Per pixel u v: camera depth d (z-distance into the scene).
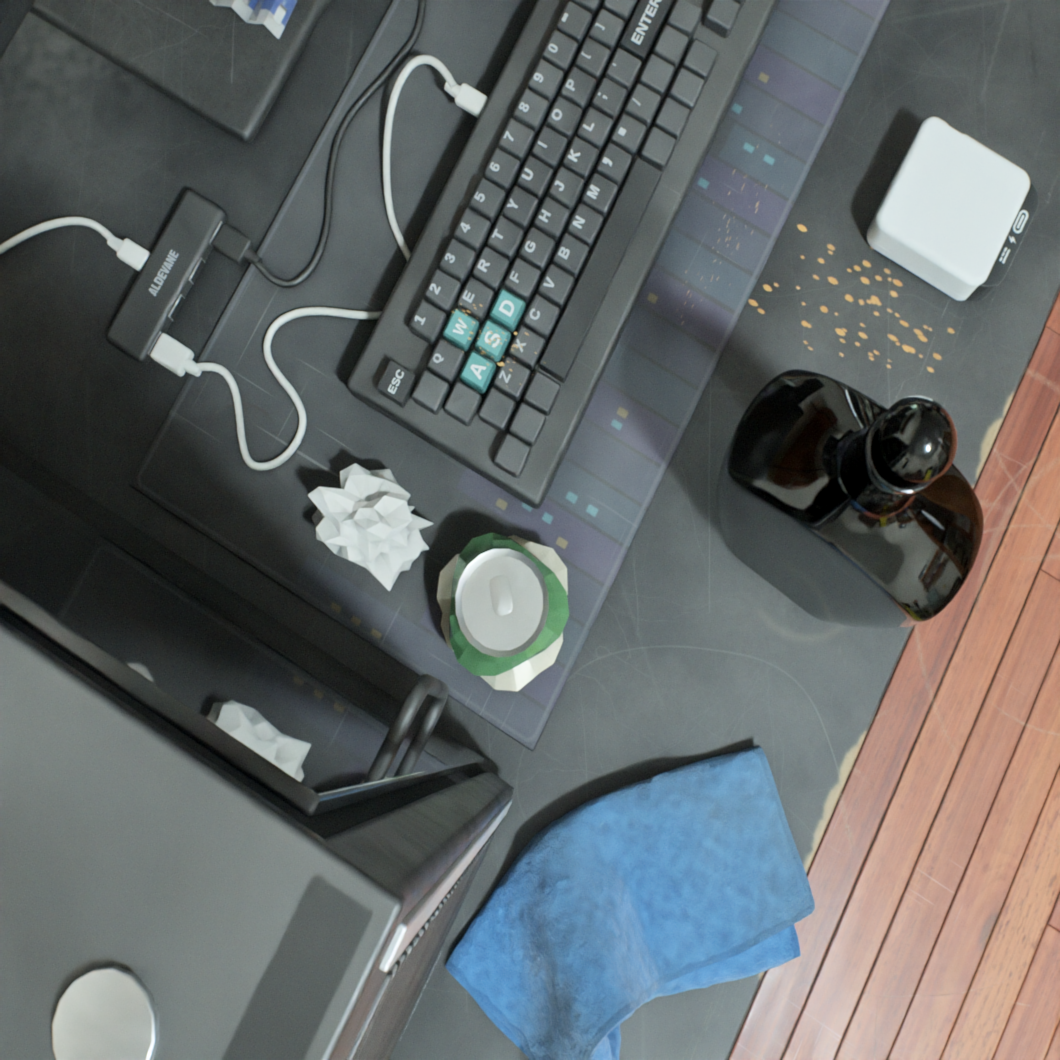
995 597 1.399
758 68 0.698
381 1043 0.346
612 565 0.651
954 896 1.347
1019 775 1.365
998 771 1.366
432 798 0.336
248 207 0.691
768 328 0.675
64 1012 0.178
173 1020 0.180
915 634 1.393
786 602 0.649
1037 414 1.434
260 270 0.678
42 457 0.669
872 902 1.345
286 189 0.693
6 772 0.186
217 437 0.666
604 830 0.616
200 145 0.698
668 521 0.658
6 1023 0.180
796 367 0.671
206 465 0.664
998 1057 1.316
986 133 0.692
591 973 0.571
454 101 0.697
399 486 0.635
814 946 1.338
